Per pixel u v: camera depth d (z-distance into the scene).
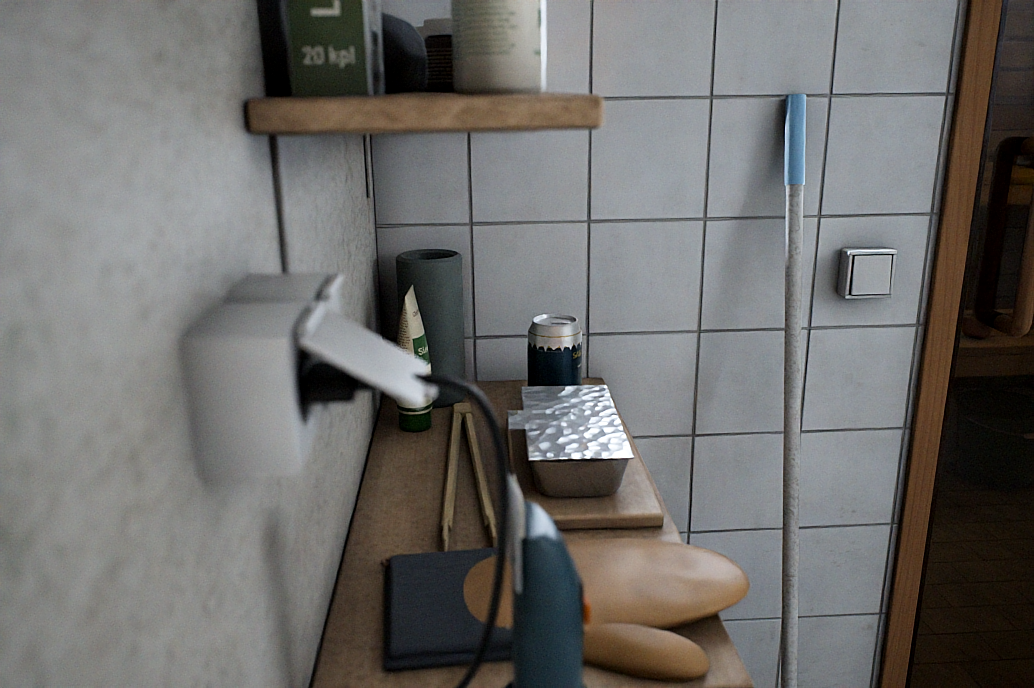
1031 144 1.107
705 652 0.606
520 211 1.111
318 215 0.675
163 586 0.315
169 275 0.331
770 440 1.227
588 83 1.070
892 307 1.180
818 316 1.177
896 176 1.127
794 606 1.138
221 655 0.384
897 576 1.291
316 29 0.485
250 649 0.433
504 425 1.016
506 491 0.405
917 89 1.096
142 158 0.306
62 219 0.244
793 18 1.062
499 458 0.398
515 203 1.108
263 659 0.459
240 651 0.415
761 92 1.086
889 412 1.225
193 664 0.345
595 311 1.156
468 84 0.492
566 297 1.148
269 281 0.432
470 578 0.666
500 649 0.598
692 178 1.112
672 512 1.251
